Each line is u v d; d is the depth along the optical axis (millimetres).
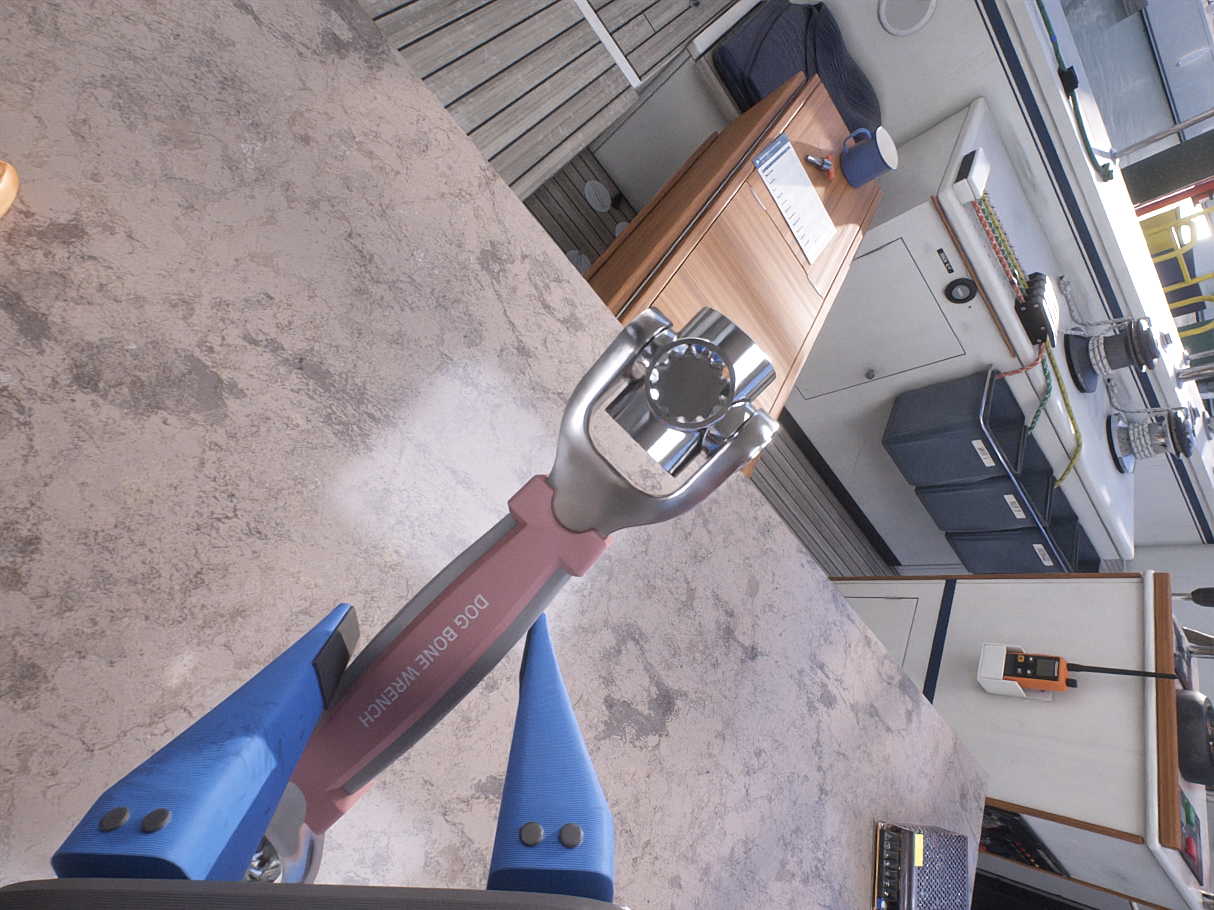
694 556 581
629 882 475
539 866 107
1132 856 937
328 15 435
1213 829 1779
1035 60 1532
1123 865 977
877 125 1714
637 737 503
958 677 1236
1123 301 1850
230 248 370
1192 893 927
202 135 370
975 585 1358
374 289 423
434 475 429
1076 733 1031
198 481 340
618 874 470
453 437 443
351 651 175
